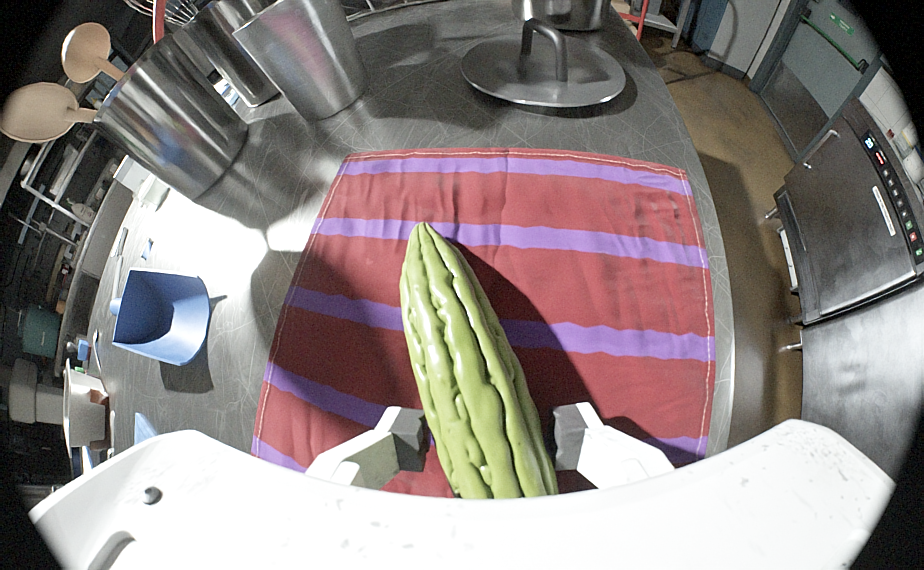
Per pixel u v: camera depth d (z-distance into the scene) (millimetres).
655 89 156
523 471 66
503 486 64
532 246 128
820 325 462
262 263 160
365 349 125
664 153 134
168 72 113
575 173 138
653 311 106
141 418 140
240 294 156
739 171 1012
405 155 165
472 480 66
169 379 147
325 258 148
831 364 367
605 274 117
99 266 818
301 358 130
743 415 663
